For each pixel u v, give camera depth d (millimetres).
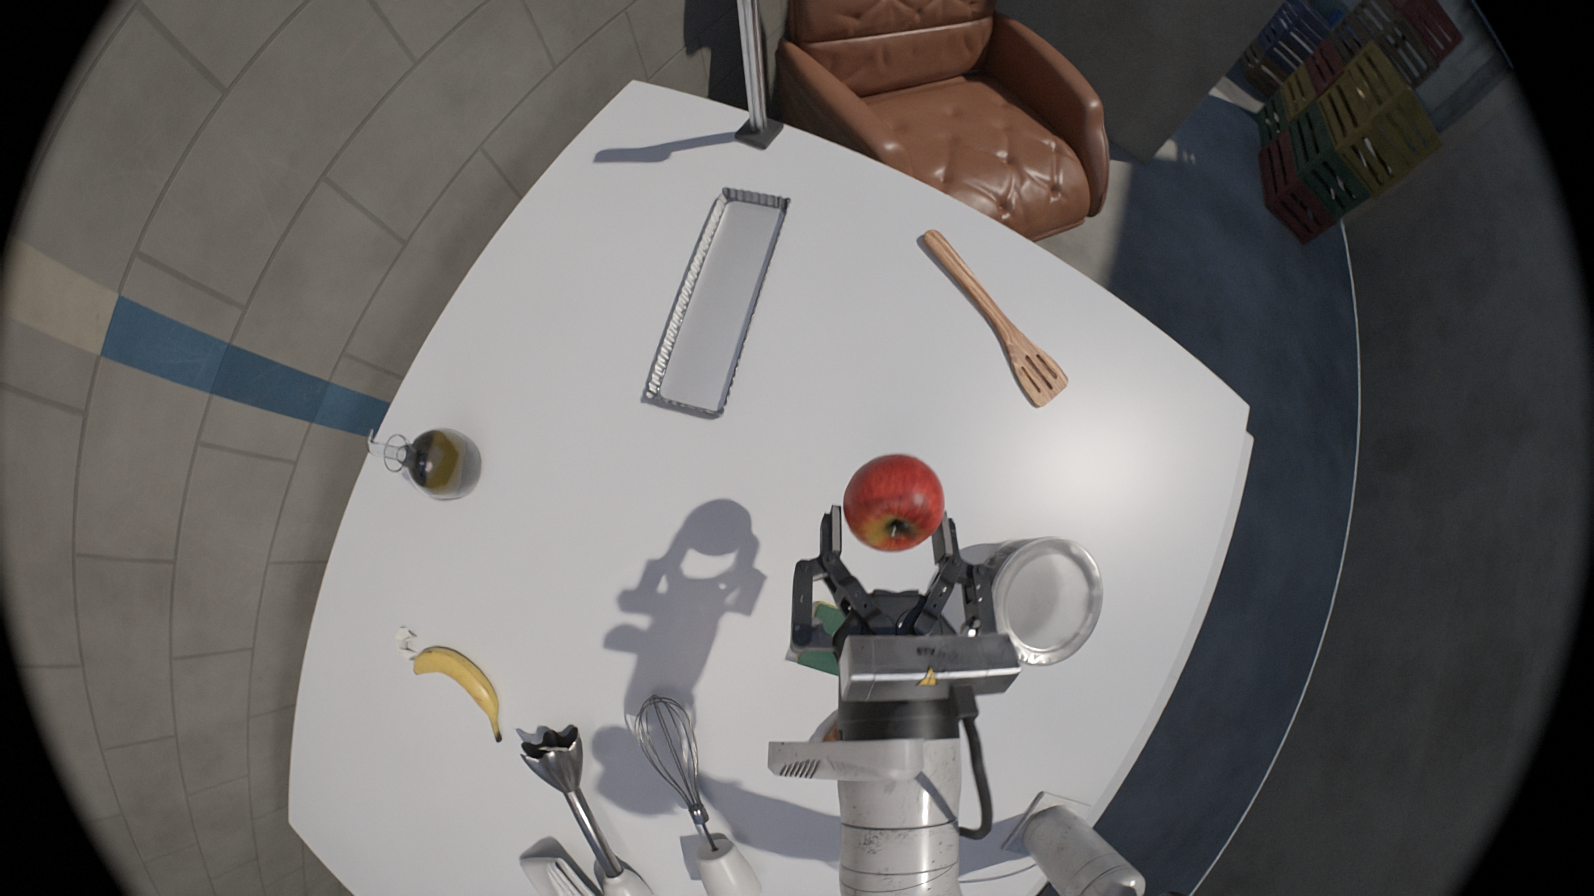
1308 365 1355
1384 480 1053
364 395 599
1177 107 1160
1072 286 634
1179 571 558
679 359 613
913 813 195
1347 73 703
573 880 439
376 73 338
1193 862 989
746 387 607
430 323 683
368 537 571
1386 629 789
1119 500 578
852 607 314
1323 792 696
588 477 588
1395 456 1008
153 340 193
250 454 398
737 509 581
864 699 211
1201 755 1095
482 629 551
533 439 597
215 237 240
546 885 437
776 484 586
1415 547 766
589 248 647
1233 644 1168
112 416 145
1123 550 566
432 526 576
